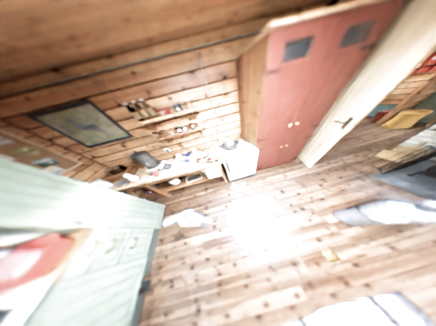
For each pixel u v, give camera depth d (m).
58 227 0.635
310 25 0.555
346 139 2.175
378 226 0.962
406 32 0.656
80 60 0.724
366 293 0.700
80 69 0.768
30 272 0.507
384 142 1.859
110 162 1.514
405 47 0.664
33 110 0.891
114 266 0.780
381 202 0.738
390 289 0.694
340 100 1.105
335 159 1.773
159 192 1.616
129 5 0.459
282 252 0.956
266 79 0.716
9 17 0.393
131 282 0.834
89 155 1.348
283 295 0.764
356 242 0.908
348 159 1.711
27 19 0.412
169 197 1.853
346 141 2.118
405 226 0.924
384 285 0.711
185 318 0.773
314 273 0.817
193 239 1.210
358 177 1.409
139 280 0.888
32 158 0.948
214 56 0.870
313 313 0.682
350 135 2.263
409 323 0.594
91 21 0.483
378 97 0.811
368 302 0.671
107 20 0.498
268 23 0.792
